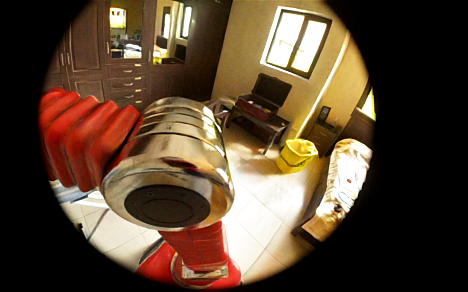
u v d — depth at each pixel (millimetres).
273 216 1515
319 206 1219
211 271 293
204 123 131
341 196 1232
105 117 122
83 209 1177
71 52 1547
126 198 95
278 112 2640
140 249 1049
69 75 1652
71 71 1647
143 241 1108
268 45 2549
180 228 128
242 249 1193
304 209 1634
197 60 2984
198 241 183
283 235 1341
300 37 2155
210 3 2441
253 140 2698
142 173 84
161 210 104
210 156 99
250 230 1354
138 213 107
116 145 103
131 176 85
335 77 2427
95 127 109
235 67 3087
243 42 2810
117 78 2108
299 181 2025
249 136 2786
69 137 91
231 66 3155
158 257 466
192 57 2866
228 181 100
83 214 1140
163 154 86
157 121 117
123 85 2223
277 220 1480
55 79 1545
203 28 2681
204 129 123
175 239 171
